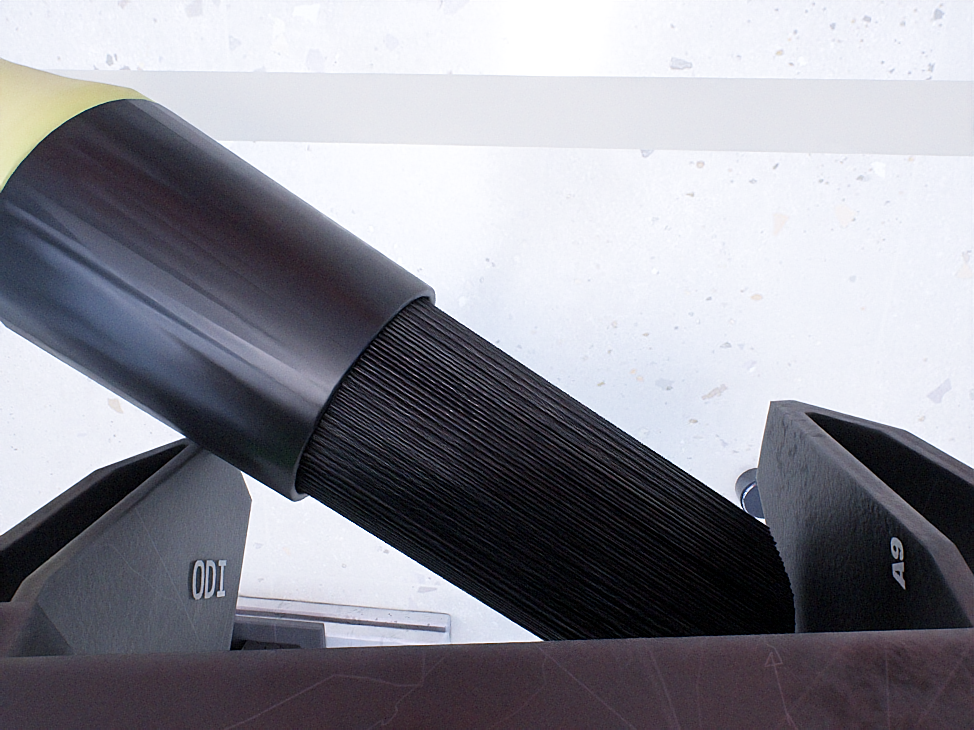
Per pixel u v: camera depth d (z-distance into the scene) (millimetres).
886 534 66
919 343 393
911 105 357
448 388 84
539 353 417
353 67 377
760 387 410
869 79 355
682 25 356
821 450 80
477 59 370
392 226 402
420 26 368
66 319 85
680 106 367
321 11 370
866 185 371
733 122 367
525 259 400
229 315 81
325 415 83
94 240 82
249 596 491
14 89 89
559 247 396
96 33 385
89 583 70
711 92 364
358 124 386
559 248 396
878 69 354
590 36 362
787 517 92
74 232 82
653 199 383
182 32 380
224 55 382
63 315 85
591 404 423
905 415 407
